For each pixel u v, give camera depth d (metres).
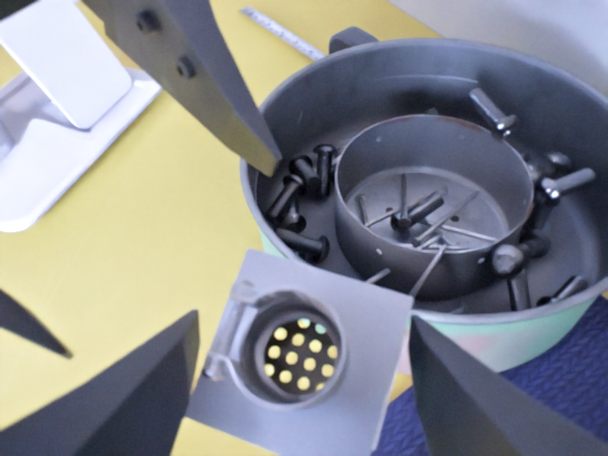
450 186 0.411
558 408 0.297
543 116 0.389
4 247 0.400
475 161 0.392
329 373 0.322
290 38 0.558
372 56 0.403
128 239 0.398
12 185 0.415
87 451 0.074
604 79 0.415
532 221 0.368
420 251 0.303
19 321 0.098
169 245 0.393
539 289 0.346
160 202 0.422
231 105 0.125
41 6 0.432
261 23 0.581
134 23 0.143
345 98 0.424
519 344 0.277
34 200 0.403
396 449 0.288
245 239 0.393
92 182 0.441
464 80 0.412
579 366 0.313
